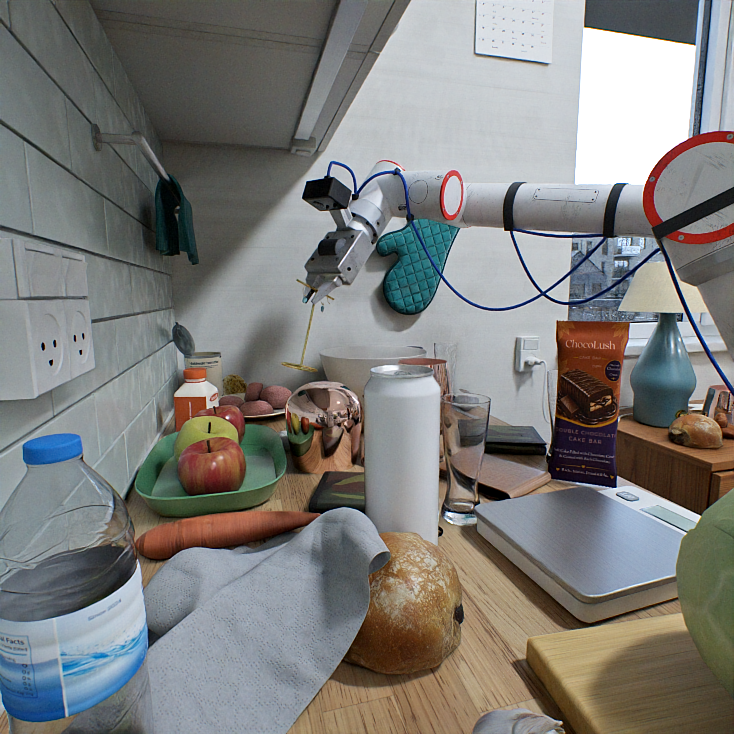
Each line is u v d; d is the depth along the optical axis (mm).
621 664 267
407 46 1072
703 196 501
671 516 445
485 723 211
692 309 1034
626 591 324
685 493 963
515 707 260
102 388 483
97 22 528
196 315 1036
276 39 584
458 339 1211
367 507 402
